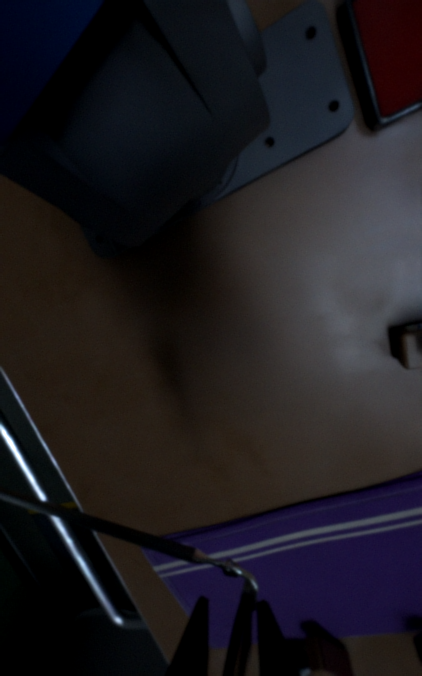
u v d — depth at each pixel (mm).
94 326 272
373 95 169
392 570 278
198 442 286
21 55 63
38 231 255
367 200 197
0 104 68
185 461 296
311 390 245
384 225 199
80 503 349
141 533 84
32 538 1624
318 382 242
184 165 95
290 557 301
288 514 284
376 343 223
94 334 274
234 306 238
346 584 295
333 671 290
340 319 223
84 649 1078
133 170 91
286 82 178
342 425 248
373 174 192
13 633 1498
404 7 159
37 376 305
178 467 300
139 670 1022
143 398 284
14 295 281
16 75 65
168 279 243
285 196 207
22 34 60
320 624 320
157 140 86
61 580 1684
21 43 61
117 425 301
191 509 314
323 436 255
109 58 76
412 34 161
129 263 246
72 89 80
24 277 272
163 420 287
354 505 265
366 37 166
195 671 58
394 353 222
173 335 257
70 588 1688
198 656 61
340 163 194
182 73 77
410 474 248
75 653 1079
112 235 106
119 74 77
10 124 72
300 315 229
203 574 336
